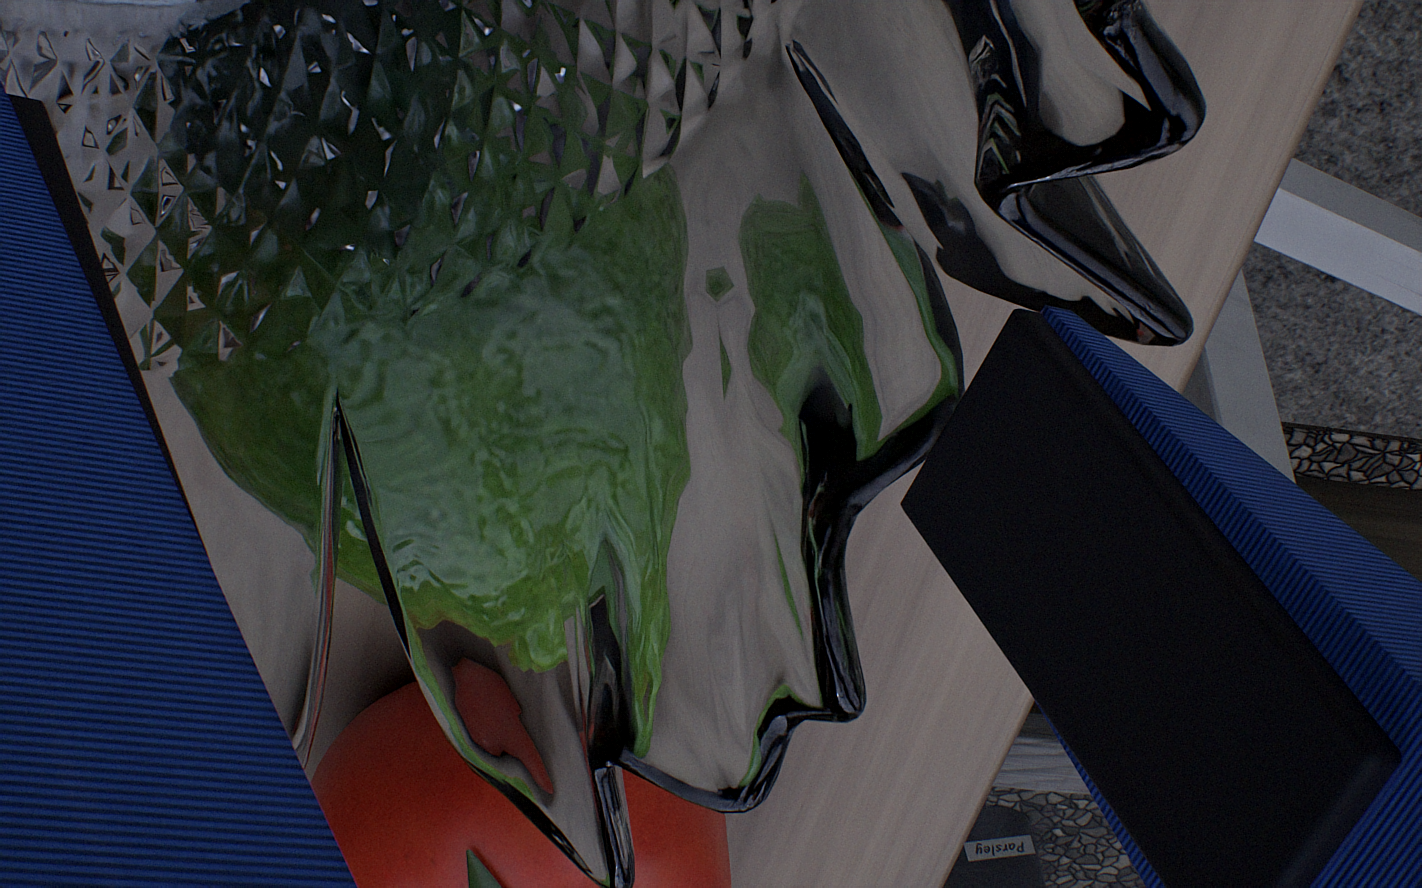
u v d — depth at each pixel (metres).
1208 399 1.014
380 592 0.238
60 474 0.072
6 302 0.080
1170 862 0.108
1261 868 0.104
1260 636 0.106
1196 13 0.260
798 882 0.372
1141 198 0.278
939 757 0.351
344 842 0.308
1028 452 0.120
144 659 0.066
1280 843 0.103
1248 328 1.058
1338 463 1.599
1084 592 0.116
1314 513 0.114
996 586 0.121
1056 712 0.116
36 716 0.062
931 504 0.126
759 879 0.371
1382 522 1.592
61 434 0.074
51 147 0.093
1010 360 0.122
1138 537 0.113
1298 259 1.187
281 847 0.061
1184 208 0.279
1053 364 0.120
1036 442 0.120
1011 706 0.343
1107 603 0.114
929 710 0.343
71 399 0.076
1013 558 0.120
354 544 0.231
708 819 0.318
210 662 0.067
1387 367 1.539
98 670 0.065
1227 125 0.271
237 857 0.060
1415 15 1.346
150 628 0.067
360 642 0.329
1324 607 0.106
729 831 0.362
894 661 0.335
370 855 0.305
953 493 0.124
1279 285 1.487
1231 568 0.109
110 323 0.085
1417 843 0.100
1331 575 0.108
